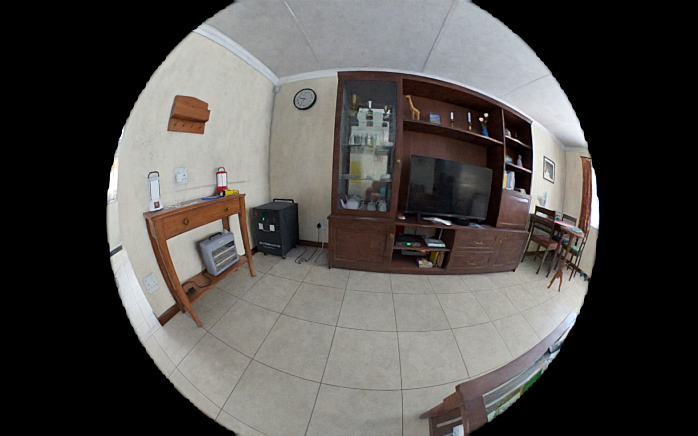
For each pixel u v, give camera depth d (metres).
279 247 1.536
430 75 1.269
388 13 0.499
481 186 1.296
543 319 0.490
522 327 0.563
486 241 1.258
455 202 1.380
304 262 1.632
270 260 1.587
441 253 1.447
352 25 0.681
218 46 0.472
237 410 0.198
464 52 0.700
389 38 0.814
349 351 0.701
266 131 1.640
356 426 0.268
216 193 1.082
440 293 1.180
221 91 0.809
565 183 1.147
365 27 0.701
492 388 0.140
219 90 0.783
